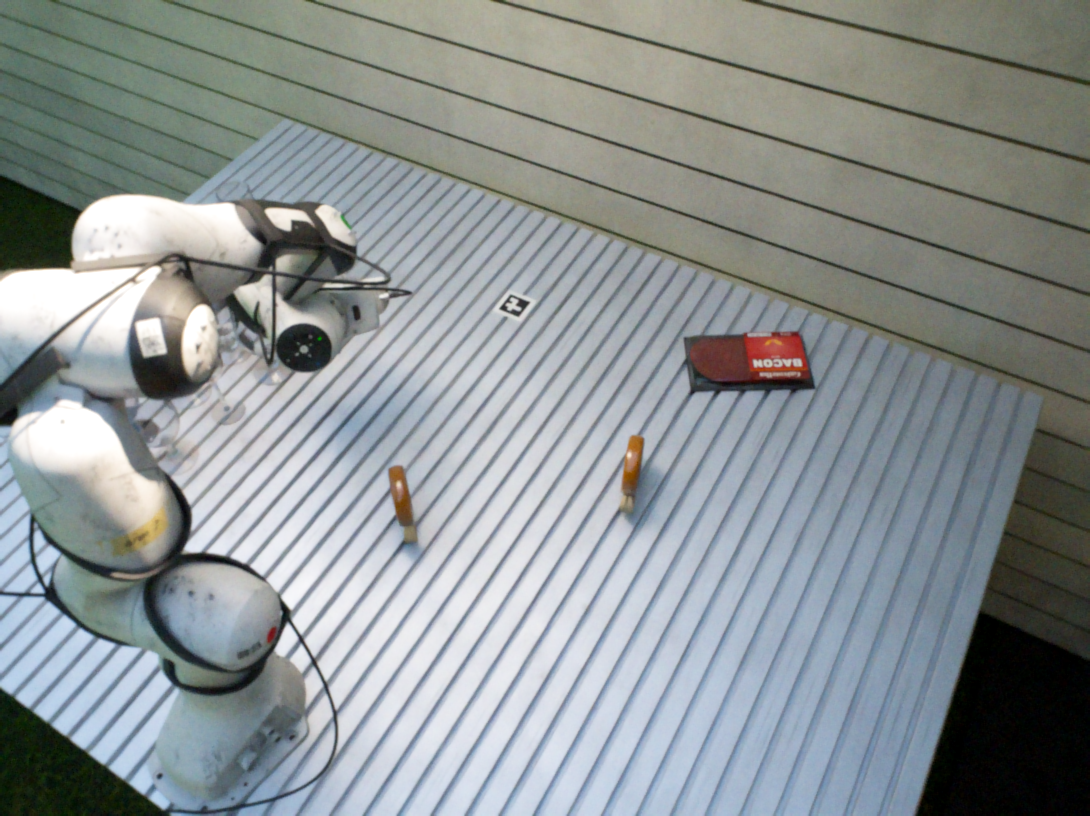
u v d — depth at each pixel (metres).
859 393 1.506
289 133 2.013
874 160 1.479
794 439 1.468
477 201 1.851
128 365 0.721
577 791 1.132
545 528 1.367
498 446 1.464
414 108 1.963
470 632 1.268
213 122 2.412
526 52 1.692
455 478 1.443
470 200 1.849
